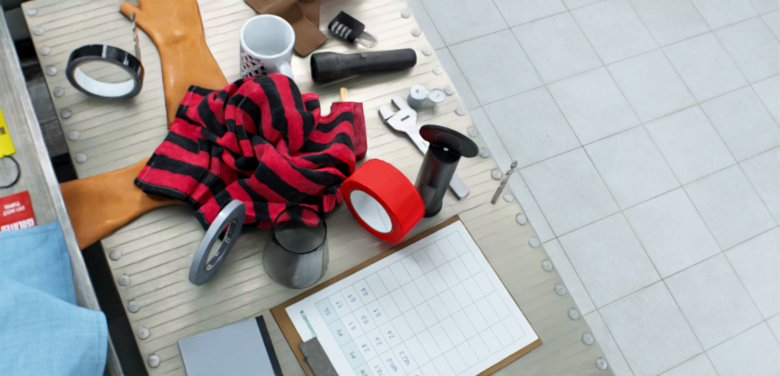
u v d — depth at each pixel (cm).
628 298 223.2
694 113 254.0
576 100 249.1
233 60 143.5
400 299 128.7
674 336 220.3
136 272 124.6
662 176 242.0
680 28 268.4
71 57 128.4
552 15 262.3
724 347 221.1
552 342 129.8
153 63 140.9
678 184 241.7
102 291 202.6
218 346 120.6
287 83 131.6
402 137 141.8
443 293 130.2
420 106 144.8
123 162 132.2
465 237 135.0
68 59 129.5
